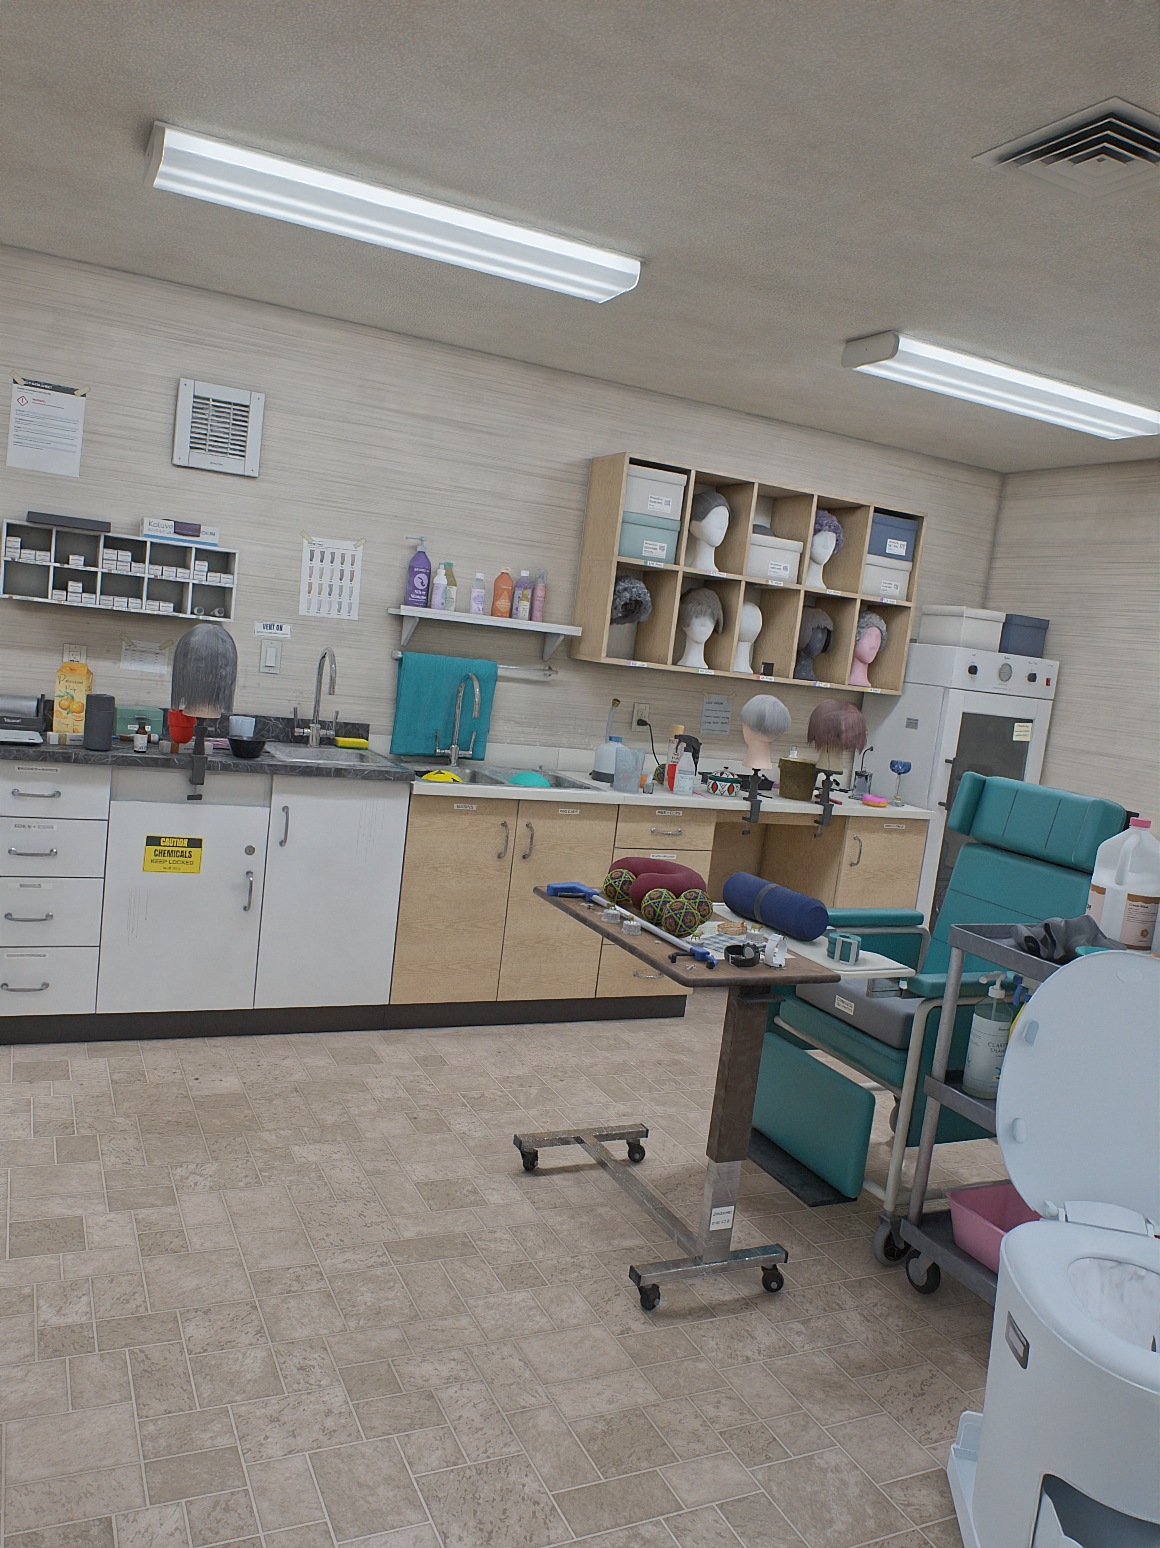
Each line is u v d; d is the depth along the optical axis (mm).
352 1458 1897
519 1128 3255
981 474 5313
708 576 4524
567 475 4445
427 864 3839
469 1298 2396
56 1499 1733
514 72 2071
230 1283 2347
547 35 1928
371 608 4202
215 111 2383
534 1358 2221
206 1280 2347
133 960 3482
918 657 4886
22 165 2823
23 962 3350
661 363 4074
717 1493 1914
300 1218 2633
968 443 4795
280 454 3981
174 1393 2000
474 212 2782
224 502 3928
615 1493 1888
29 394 3626
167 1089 3233
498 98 2181
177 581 3897
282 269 3464
